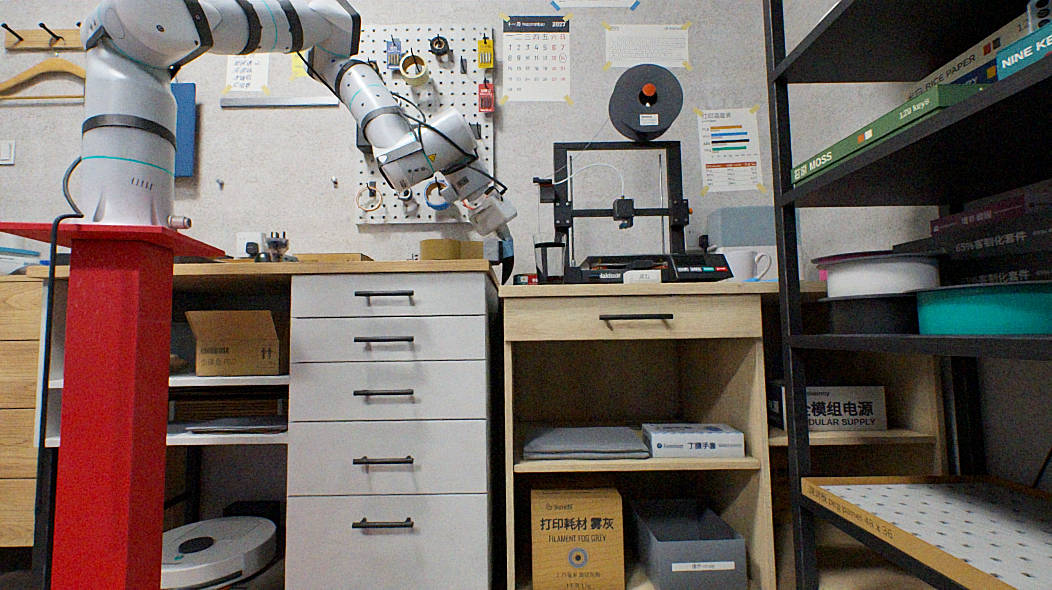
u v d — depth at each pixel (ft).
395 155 3.194
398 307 3.402
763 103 5.405
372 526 3.180
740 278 4.020
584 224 5.305
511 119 5.398
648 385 5.091
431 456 3.322
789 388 3.185
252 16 2.903
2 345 3.814
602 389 5.089
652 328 3.386
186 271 3.389
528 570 3.751
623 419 5.064
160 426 2.656
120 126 2.478
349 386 3.360
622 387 5.090
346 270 3.387
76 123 5.407
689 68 5.436
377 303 3.404
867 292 2.677
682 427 3.756
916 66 3.156
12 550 4.580
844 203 3.191
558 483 3.811
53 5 5.515
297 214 5.321
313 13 3.292
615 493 3.556
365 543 3.279
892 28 2.750
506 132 5.387
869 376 4.045
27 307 3.836
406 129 3.425
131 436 2.407
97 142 2.448
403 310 3.400
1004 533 2.295
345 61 3.502
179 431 3.614
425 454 3.323
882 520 2.381
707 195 5.326
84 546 2.332
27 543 3.697
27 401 3.780
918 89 3.071
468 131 3.277
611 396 5.083
